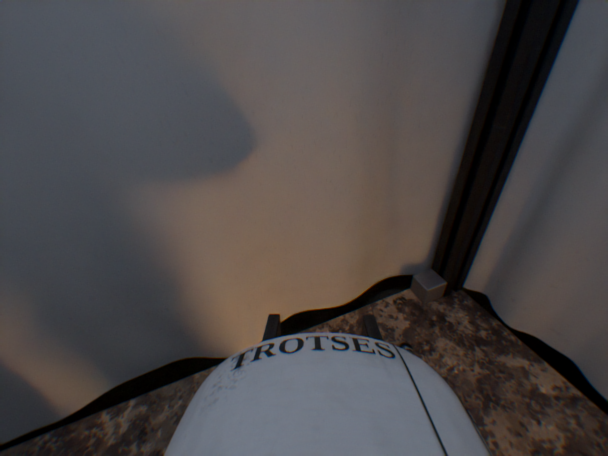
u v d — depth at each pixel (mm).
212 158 238
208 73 208
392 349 66
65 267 251
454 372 339
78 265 255
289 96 244
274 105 246
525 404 304
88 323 292
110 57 171
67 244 241
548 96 269
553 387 316
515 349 356
